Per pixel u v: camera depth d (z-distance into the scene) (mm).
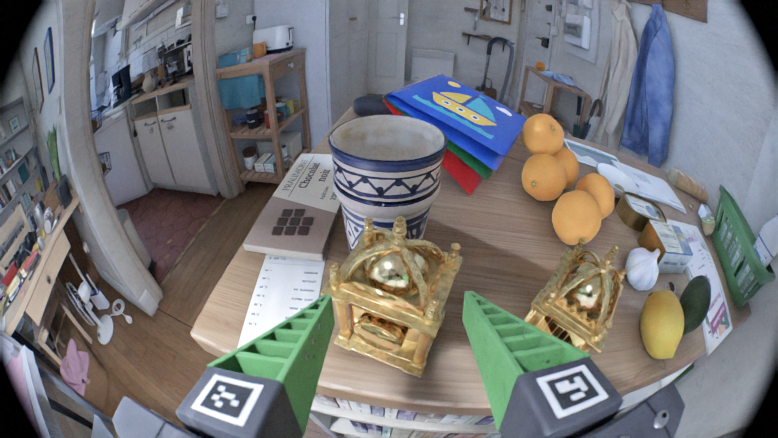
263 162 1690
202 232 1482
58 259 378
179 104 1796
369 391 171
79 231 822
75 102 336
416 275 139
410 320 141
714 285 189
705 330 141
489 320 96
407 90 337
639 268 219
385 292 141
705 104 332
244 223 1560
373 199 186
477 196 343
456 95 363
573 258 167
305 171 354
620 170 397
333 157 189
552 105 1946
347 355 192
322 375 178
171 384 774
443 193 345
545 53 2078
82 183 523
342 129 209
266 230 270
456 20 2955
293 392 66
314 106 1802
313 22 1424
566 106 1757
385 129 231
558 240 289
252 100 1303
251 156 1687
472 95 378
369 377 179
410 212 194
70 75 223
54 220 401
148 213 1592
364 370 183
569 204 257
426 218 223
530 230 300
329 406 365
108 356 709
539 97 2339
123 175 1527
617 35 779
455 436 430
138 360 793
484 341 91
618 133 1053
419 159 170
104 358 682
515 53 3070
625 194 332
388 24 2836
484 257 268
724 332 108
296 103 1802
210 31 1061
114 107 1203
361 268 165
